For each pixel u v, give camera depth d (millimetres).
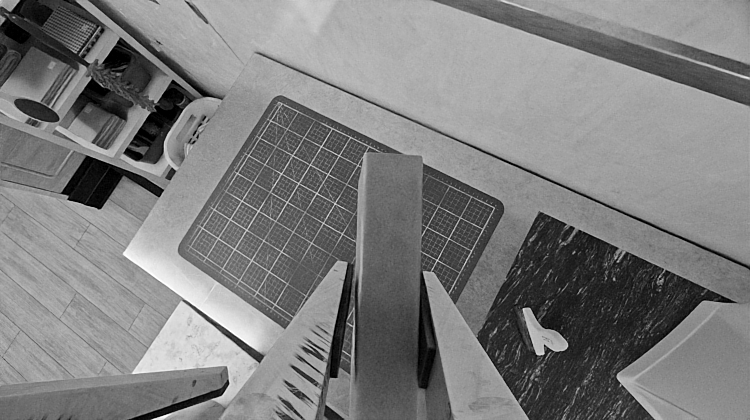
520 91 470
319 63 723
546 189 655
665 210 555
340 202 715
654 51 311
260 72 825
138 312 1816
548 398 578
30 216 2073
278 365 65
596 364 578
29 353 1868
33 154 1600
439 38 456
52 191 1750
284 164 757
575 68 385
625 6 323
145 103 1367
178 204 781
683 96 347
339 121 760
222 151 793
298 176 744
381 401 84
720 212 487
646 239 608
